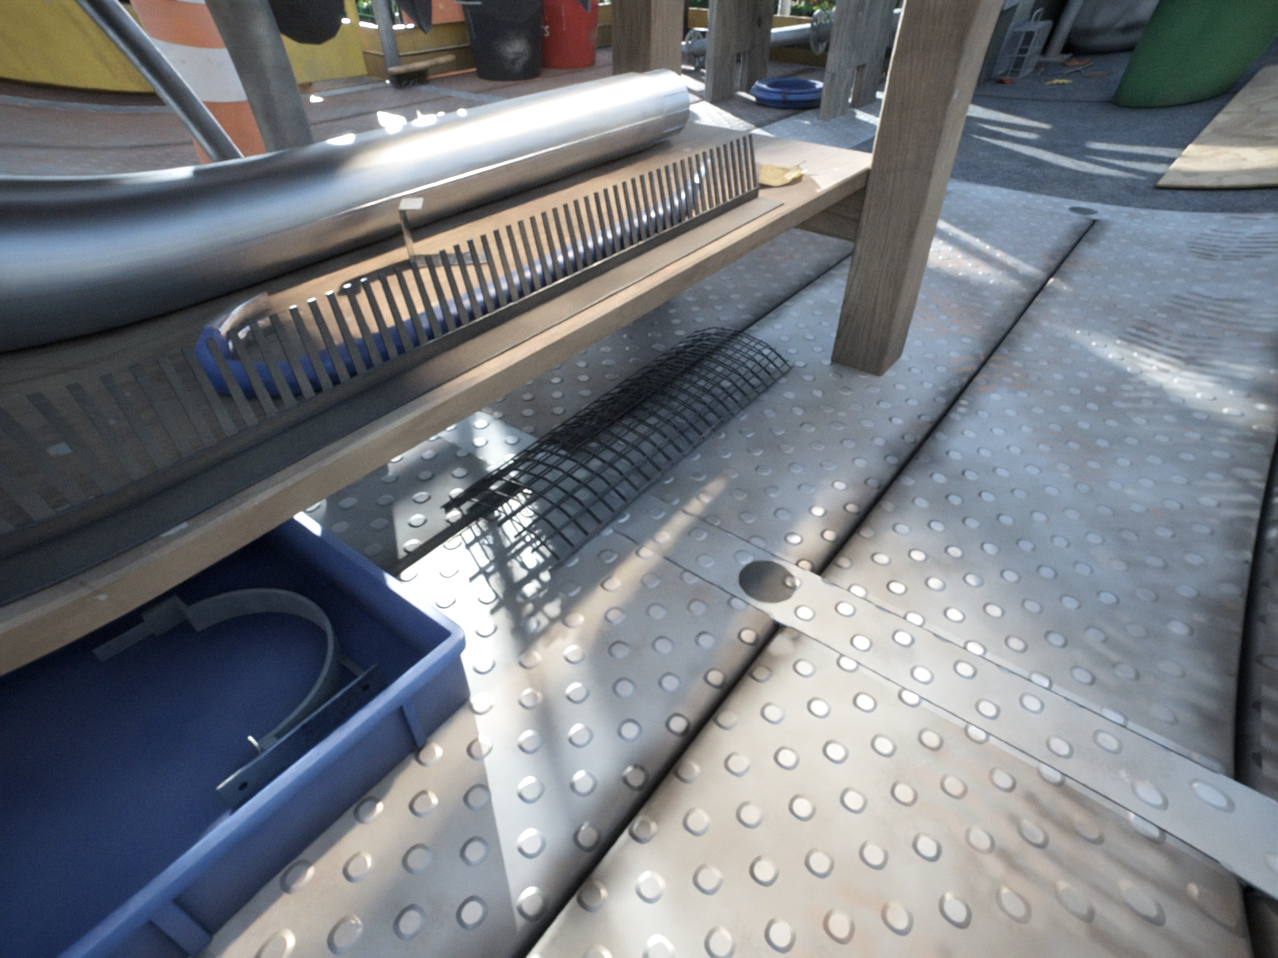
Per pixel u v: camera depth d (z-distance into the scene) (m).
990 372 0.895
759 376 0.885
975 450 0.765
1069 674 0.541
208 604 0.556
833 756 0.487
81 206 0.419
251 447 0.358
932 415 0.819
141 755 0.482
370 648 0.551
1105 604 0.596
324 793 0.429
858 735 0.500
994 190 1.485
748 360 0.879
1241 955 0.417
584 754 0.487
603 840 0.445
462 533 0.658
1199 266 1.154
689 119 1.966
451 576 0.616
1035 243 1.248
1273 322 0.993
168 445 0.362
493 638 0.564
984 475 0.732
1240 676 0.558
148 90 1.913
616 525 0.668
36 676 0.534
